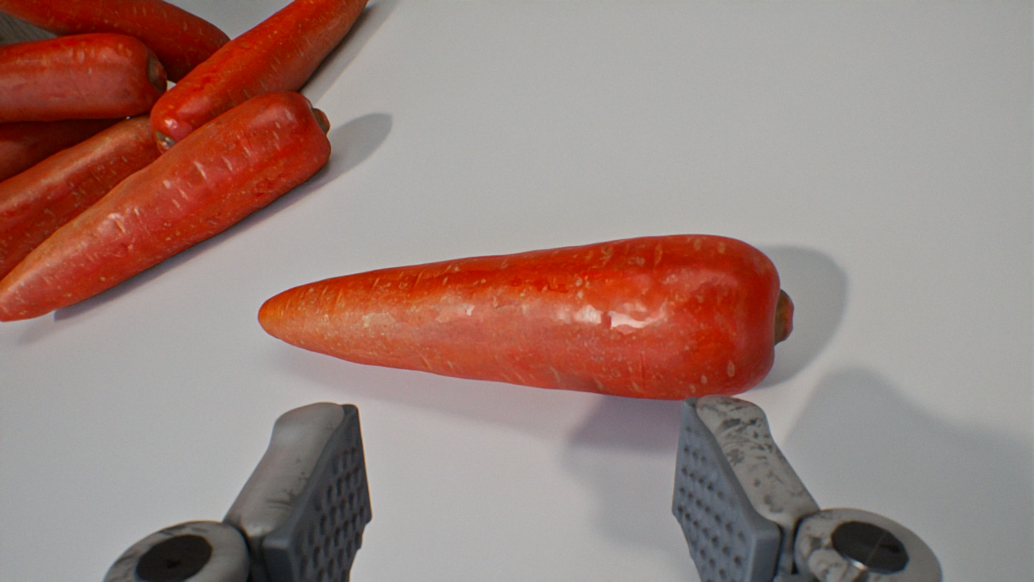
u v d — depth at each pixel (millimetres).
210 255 270
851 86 218
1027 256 160
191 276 264
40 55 286
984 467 134
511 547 154
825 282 173
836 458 144
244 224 277
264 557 80
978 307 156
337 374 206
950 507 131
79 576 186
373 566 161
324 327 184
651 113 241
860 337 160
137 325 255
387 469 178
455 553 157
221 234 277
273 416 203
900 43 224
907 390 149
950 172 183
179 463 202
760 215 195
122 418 223
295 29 324
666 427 161
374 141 287
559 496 158
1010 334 149
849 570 73
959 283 161
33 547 198
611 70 266
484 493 165
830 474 142
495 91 283
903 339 157
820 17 247
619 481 156
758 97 228
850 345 160
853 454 143
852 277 172
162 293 263
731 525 88
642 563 143
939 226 173
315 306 186
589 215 217
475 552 156
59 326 271
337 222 257
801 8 254
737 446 96
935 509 132
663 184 215
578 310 143
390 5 377
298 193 279
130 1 316
